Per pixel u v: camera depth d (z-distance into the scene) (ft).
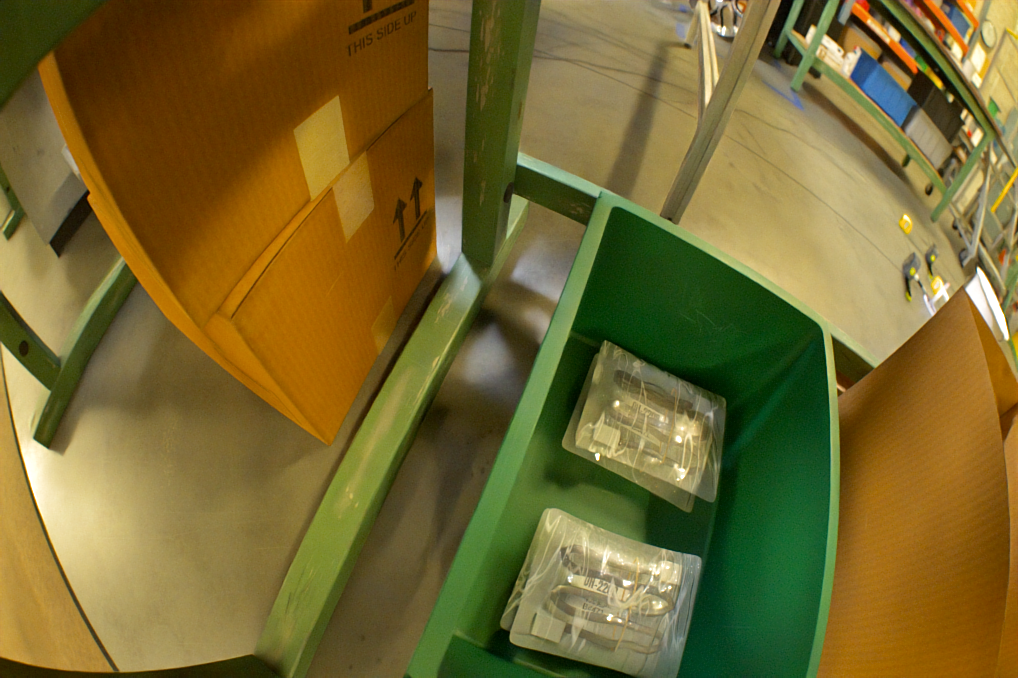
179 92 0.398
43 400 0.892
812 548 0.752
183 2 0.313
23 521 0.593
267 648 0.840
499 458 0.742
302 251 0.879
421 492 1.353
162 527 1.031
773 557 0.903
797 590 0.731
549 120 2.661
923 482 0.619
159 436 1.208
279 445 1.334
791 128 3.816
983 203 3.168
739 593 0.978
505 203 1.497
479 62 1.020
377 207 1.174
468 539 0.658
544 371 0.847
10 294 1.152
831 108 5.378
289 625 0.901
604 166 2.464
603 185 2.356
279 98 0.630
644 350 1.594
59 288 1.369
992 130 2.232
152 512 1.043
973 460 0.434
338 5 0.640
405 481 1.363
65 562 0.694
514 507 1.323
